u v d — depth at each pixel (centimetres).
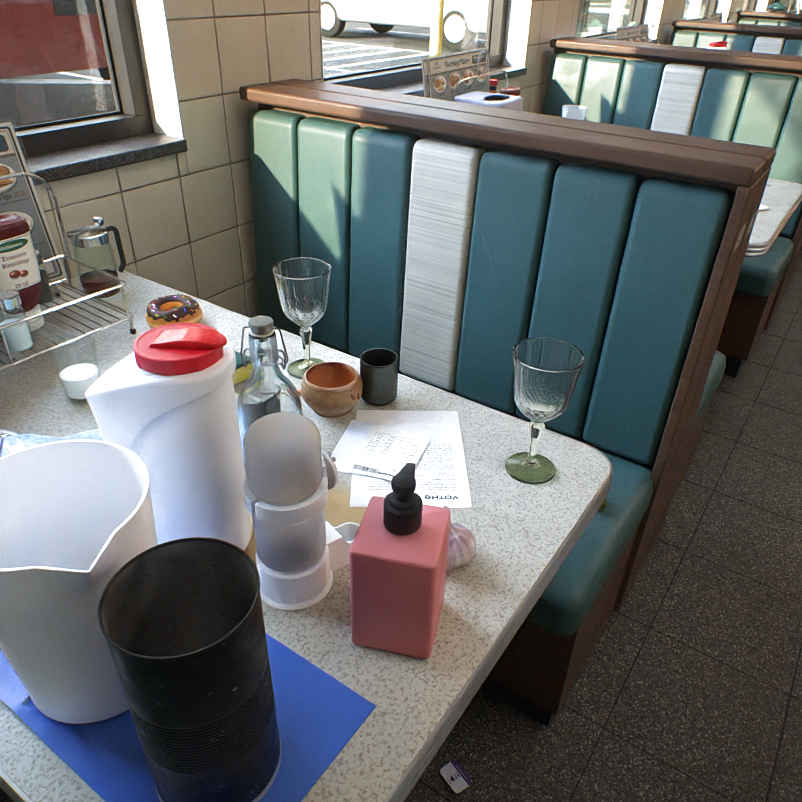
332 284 163.9
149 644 50.9
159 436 63.8
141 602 48.7
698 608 165.3
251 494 62.8
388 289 154.8
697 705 143.5
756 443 223.8
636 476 134.2
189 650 54.4
